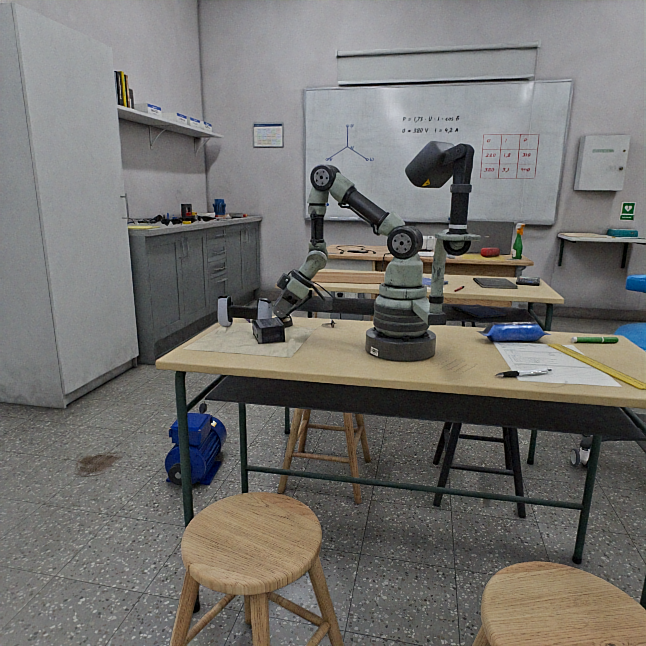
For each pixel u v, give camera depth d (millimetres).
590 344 1334
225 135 5072
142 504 1849
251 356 1207
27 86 2264
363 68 4601
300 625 1336
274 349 1261
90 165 2713
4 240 2477
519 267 3085
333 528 1726
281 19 4692
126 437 2354
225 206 5126
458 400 1317
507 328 1324
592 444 1475
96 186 2772
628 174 4404
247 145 5050
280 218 5164
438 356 1222
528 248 4728
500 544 1655
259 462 2146
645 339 1907
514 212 4656
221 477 2030
